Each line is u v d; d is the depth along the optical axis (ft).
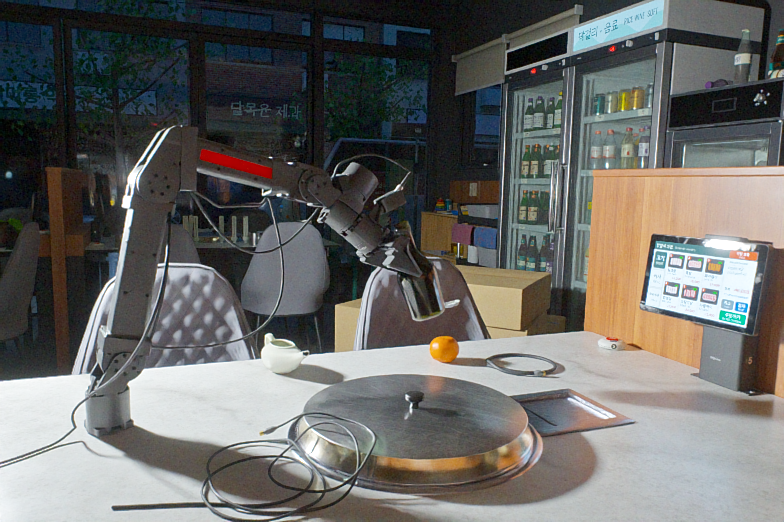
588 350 4.584
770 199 3.658
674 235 4.019
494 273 8.737
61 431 2.922
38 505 2.260
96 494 2.347
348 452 2.563
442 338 4.173
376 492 2.407
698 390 3.719
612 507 2.332
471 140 18.829
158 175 2.830
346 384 3.327
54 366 10.340
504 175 12.628
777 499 2.419
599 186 5.046
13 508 2.236
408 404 3.032
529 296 7.818
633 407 3.406
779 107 7.212
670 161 8.737
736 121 7.746
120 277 2.862
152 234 2.898
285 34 16.969
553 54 10.972
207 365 4.013
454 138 19.091
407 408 2.978
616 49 9.518
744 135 7.645
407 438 2.633
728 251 3.673
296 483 2.466
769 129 7.333
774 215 3.638
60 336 10.223
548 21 14.179
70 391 3.471
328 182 3.313
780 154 7.232
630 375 3.990
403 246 3.411
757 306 3.490
